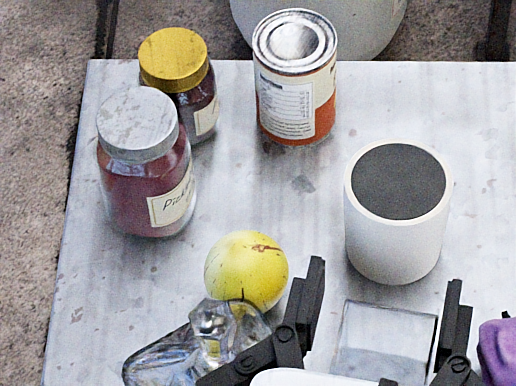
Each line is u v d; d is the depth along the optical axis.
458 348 0.630
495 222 1.217
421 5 2.426
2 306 2.095
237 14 2.251
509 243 1.204
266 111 1.245
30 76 2.364
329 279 1.189
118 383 1.138
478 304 1.169
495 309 1.166
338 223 1.223
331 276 1.191
